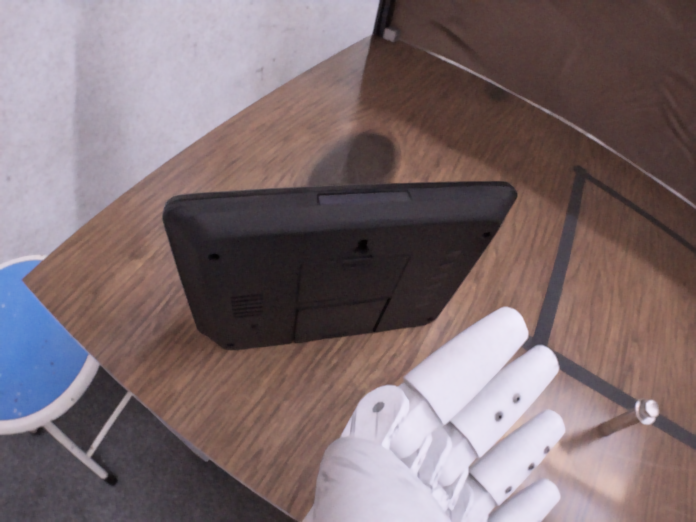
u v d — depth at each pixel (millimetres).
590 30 455
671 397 313
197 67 1003
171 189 354
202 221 175
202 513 833
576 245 404
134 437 901
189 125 1110
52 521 734
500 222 221
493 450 104
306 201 188
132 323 276
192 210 174
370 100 487
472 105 526
